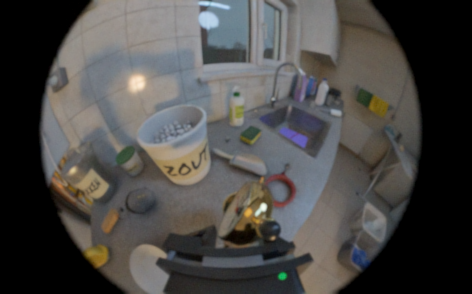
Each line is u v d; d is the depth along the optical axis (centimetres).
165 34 27.3
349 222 52.7
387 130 56.0
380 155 76.5
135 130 38.7
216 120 66.4
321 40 57.1
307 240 58.3
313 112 76.2
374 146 88.9
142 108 37.1
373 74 60.9
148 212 22.2
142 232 16.6
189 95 48.4
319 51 65.0
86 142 17.7
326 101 91.9
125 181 29.0
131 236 14.2
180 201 27.2
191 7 25.0
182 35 31.4
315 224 69.3
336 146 42.9
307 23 56.8
